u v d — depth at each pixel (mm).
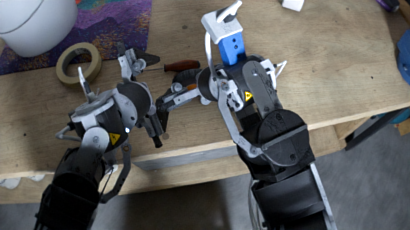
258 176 329
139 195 1326
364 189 1352
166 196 1330
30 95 542
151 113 395
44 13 483
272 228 314
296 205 282
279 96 555
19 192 1074
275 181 281
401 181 1365
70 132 508
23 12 433
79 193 282
